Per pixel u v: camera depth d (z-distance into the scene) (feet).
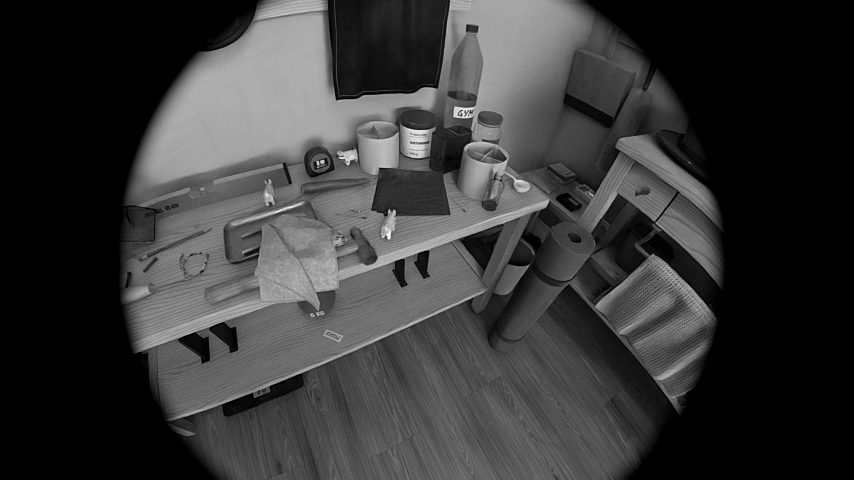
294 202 1.963
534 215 4.490
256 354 2.576
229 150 2.066
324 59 1.937
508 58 2.644
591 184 3.624
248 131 2.042
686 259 2.734
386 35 1.733
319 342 2.719
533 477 2.523
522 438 2.783
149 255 1.587
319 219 1.855
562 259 2.002
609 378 3.248
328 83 2.084
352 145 2.593
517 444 2.742
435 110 2.736
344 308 2.994
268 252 1.556
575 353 3.469
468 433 2.805
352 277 3.275
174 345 2.521
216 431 2.566
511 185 2.364
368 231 1.877
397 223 1.949
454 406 2.986
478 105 2.929
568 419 2.919
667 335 1.874
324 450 2.600
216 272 1.567
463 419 2.898
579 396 3.096
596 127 3.263
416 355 3.352
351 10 1.504
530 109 3.320
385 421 2.840
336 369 3.172
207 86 1.656
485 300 3.553
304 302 2.663
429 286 3.258
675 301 1.779
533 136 3.723
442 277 3.359
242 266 1.611
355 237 1.730
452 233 1.933
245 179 1.979
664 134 1.957
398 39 1.806
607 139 3.189
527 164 4.130
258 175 2.007
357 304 3.037
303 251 1.635
